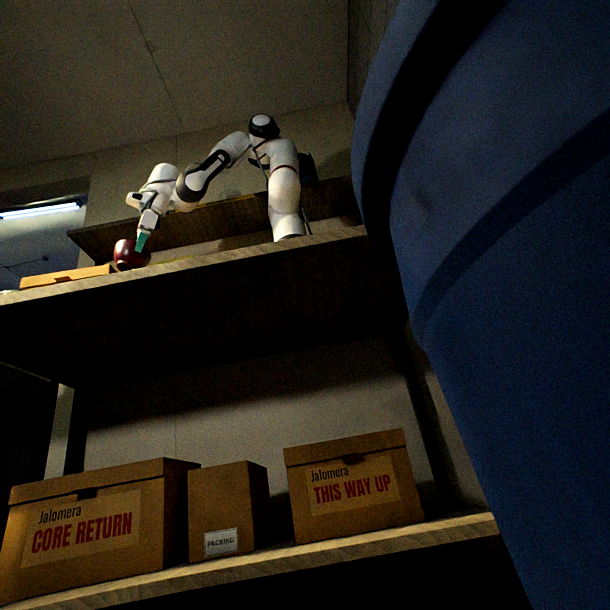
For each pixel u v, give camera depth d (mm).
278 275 1027
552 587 151
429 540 667
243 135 1427
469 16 166
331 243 938
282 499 1304
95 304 1005
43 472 1457
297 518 843
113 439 1458
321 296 1173
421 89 193
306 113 2255
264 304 1159
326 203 1757
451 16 166
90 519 887
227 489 921
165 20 1756
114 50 1829
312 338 1461
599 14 120
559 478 130
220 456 1390
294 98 2196
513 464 158
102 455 1433
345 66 2079
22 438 1389
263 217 1771
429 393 1423
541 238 129
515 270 139
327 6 1812
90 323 1089
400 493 861
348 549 673
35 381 1501
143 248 1235
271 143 1399
